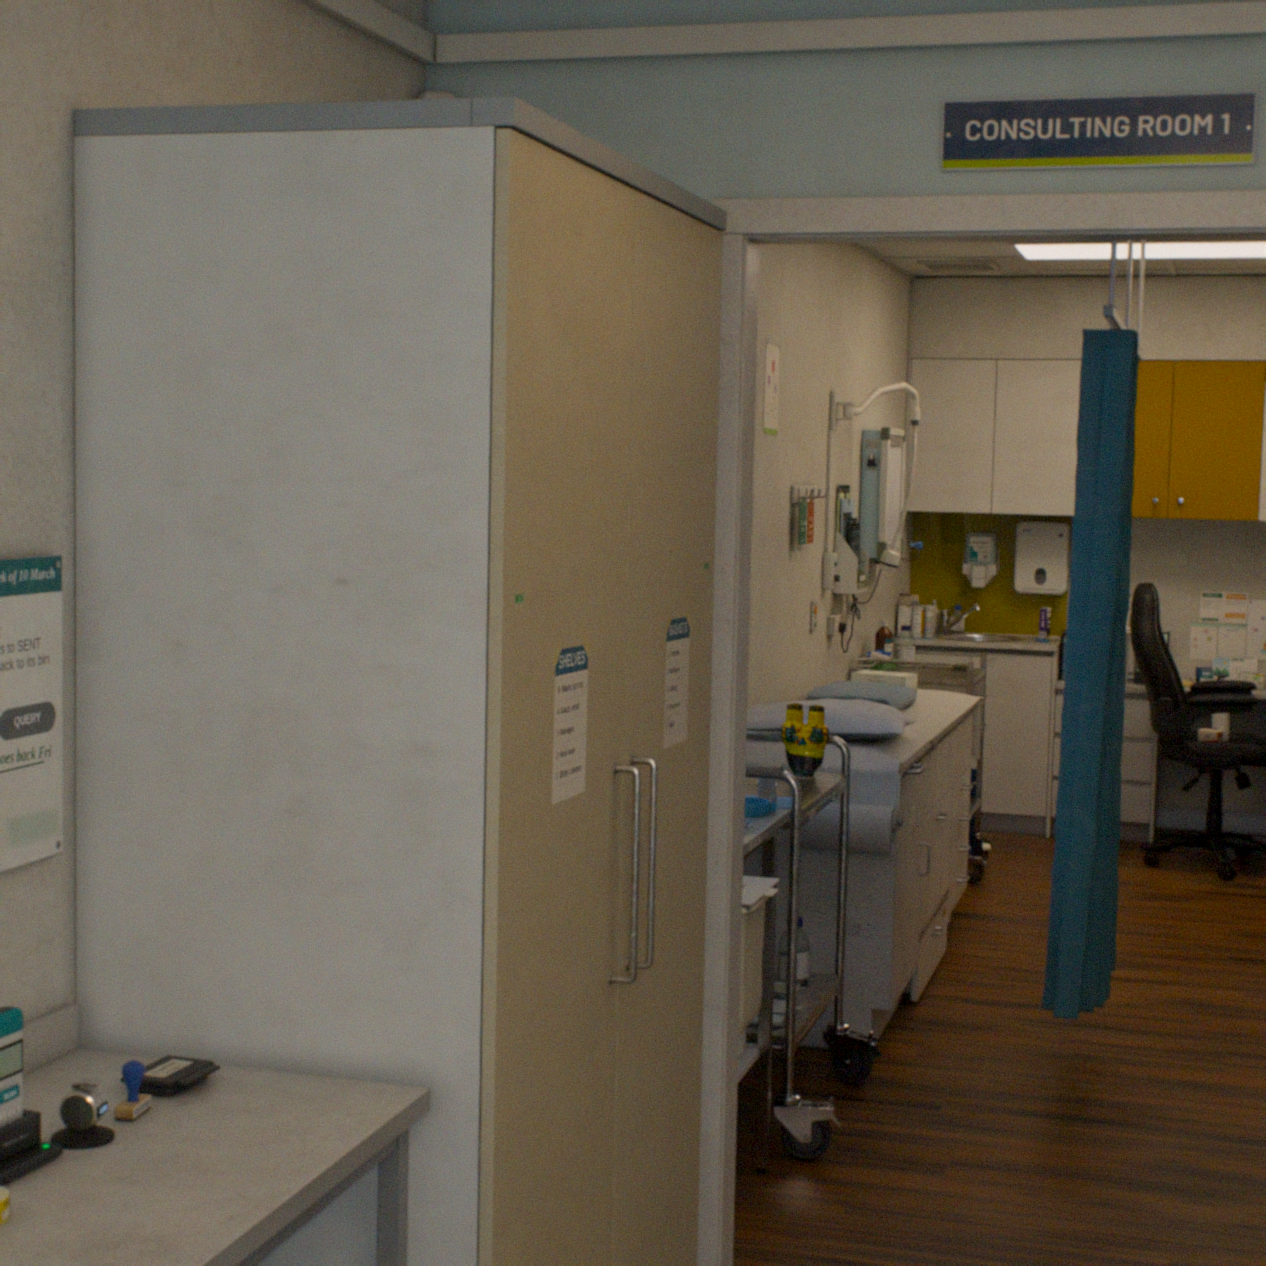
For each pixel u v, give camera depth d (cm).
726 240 359.4
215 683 261.8
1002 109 345.0
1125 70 339.7
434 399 250.5
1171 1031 616.6
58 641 260.8
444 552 251.7
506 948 257.4
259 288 255.9
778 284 674.5
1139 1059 586.3
